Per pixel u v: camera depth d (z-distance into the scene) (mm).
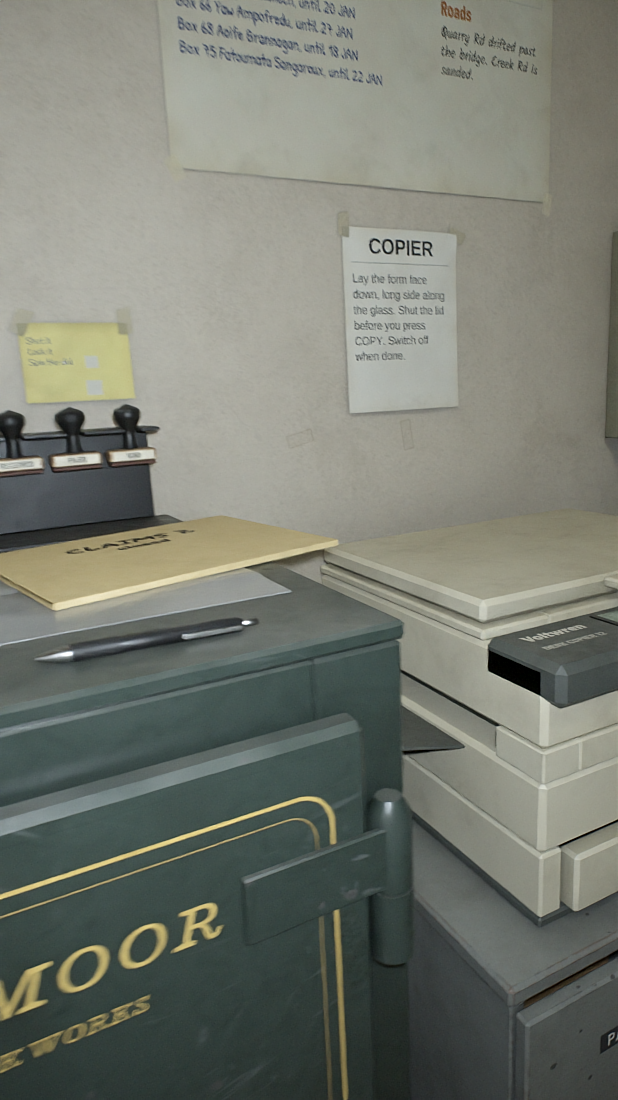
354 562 991
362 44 1052
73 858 386
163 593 588
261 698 452
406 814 480
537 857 729
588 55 1245
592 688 685
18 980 384
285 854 449
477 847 819
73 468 838
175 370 1011
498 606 767
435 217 1161
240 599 559
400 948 496
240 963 448
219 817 423
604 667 688
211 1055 450
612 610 815
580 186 1286
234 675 441
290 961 466
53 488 883
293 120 1025
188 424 1033
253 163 1010
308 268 1076
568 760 717
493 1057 717
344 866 465
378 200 1110
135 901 407
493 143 1184
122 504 924
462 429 1258
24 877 376
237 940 444
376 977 538
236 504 1088
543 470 1361
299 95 1023
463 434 1260
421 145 1124
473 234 1199
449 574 873
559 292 1305
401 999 554
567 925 747
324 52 1028
